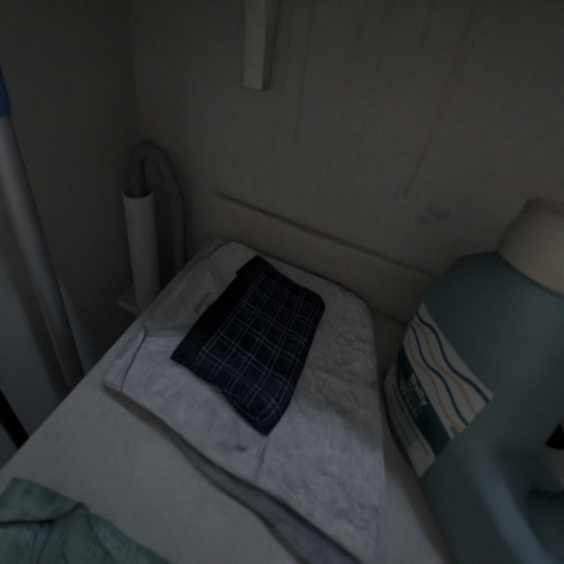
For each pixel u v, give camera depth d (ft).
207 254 1.463
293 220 1.545
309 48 1.196
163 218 2.021
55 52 1.206
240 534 0.707
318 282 1.354
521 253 0.615
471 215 1.158
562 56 0.886
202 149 1.641
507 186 1.069
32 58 1.127
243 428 0.783
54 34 1.185
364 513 0.664
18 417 1.441
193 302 1.187
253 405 0.781
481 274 0.697
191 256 2.038
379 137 1.203
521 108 0.972
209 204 1.775
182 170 1.770
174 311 1.130
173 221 1.613
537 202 0.614
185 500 0.744
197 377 0.892
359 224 1.385
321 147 1.328
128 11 1.516
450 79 1.027
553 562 0.563
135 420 0.880
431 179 1.174
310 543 0.662
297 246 1.519
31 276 0.878
